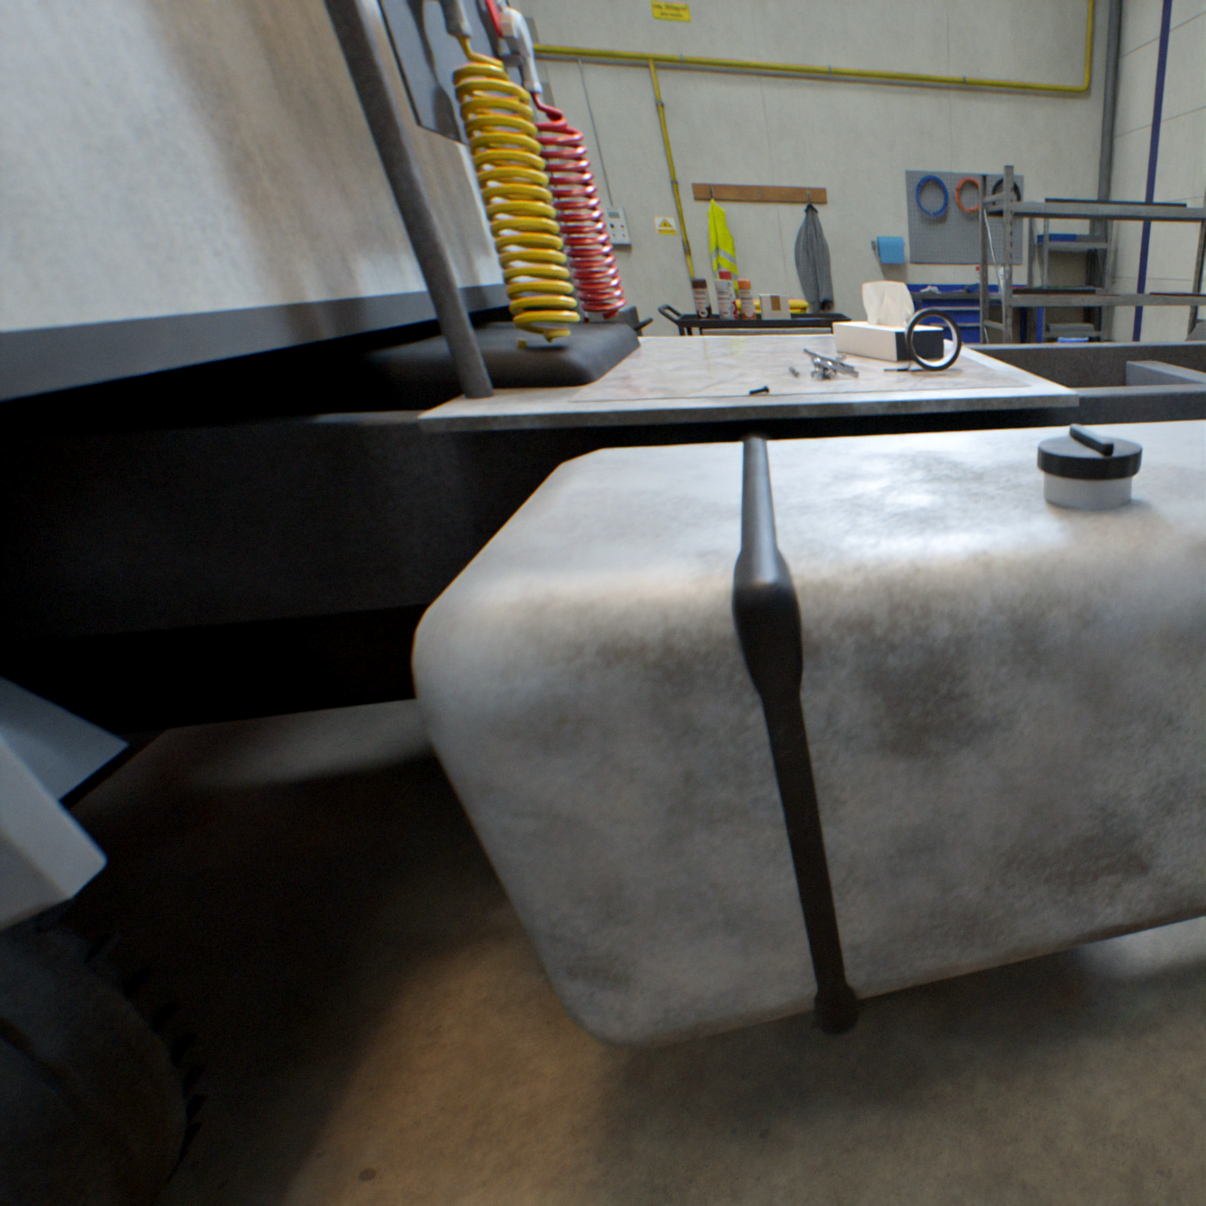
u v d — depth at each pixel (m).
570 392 1.047
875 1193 1.066
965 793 0.686
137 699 1.133
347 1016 1.306
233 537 0.975
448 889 1.570
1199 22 5.734
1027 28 6.728
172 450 0.912
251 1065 1.226
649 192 6.557
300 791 1.852
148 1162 0.817
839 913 0.718
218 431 0.915
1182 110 6.116
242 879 1.590
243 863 1.632
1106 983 1.380
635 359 1.384
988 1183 1.079
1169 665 0.677
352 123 0.998
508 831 0.584
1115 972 1.401
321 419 0.961
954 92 6.814
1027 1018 1.315
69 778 0.688
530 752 0.544
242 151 0.764
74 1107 0.723
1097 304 4.306
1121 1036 1.286
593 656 0.534
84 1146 0.723
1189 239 6.291
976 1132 1.142
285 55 0.867
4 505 0.894
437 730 0.539
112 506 0.923
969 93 6.850
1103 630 0.643
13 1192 0.663
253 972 1.385
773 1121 1.154
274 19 0.856
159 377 0.958
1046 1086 1.206
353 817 1.769
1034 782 0.704
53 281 0.536
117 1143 0.770
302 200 0.856
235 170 0.749
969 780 0.679
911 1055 1.251
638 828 0.604
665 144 6.367
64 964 0.734
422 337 1.210
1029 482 0.797
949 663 0.611
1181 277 6.493
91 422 0.930
